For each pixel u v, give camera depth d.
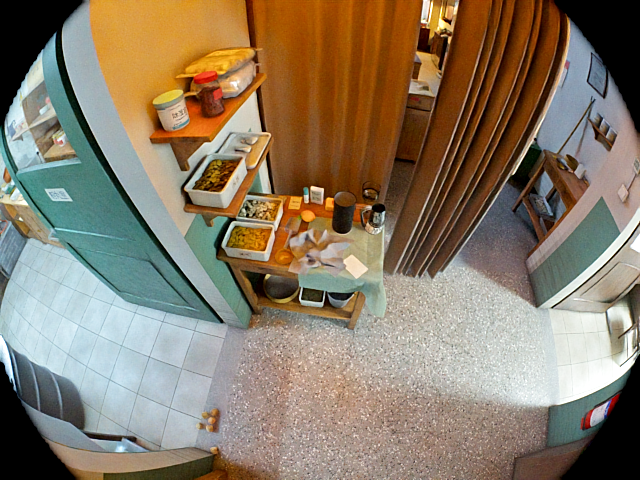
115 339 1.705
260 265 1.213
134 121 0.578
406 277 2.088
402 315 1.896
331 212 1.390
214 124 0.671
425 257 1.827
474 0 0.591
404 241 1.706
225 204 0.883
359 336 1.806
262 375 1.636
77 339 1.655
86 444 0.679
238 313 1.617
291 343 1.775
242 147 1.084
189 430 1.378
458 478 1.167
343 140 1.476
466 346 1.730
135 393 1.479
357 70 1.178
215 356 1.698
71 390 1.306
